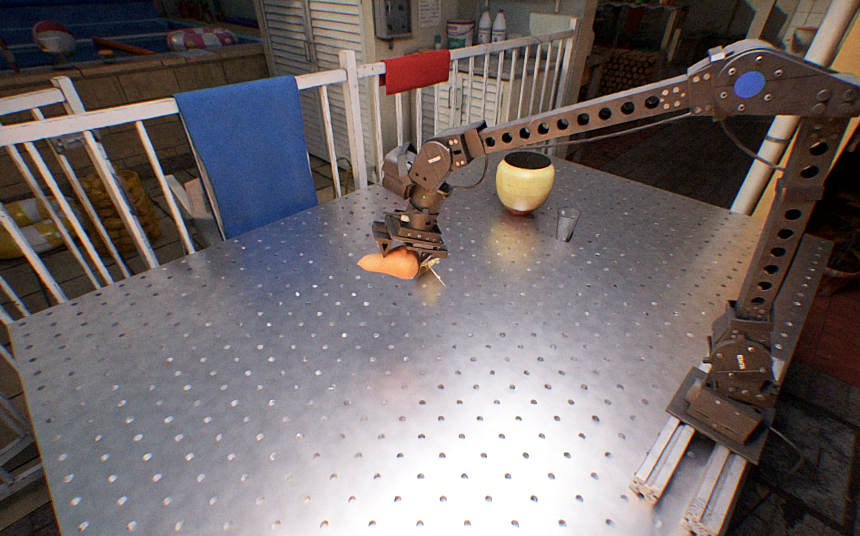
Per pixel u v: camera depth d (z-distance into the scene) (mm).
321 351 881
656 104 528
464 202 1440
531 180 1238
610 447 709
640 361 864
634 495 645
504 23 2581
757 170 1690
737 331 596
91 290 2143
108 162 1362
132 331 926
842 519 1272
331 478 674
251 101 1244
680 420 708
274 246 1208
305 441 715
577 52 2465
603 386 812
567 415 759
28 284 2180
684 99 488
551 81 2540
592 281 1083
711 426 686
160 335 917
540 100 2461
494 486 655
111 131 2987
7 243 2263
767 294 567
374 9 2401
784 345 903
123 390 798
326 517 617
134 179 2296
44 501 1302
